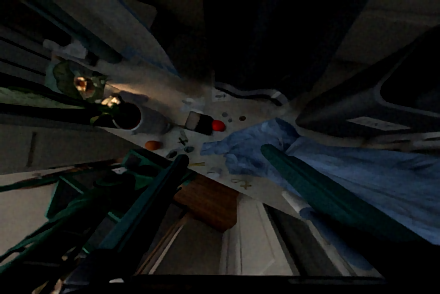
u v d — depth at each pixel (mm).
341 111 174
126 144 1149
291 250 473
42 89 242
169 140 414
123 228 56
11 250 175
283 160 91
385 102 127
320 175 69
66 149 759
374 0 173
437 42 124
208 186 1409
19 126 534
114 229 56
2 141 527
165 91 385
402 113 133
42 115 248
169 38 340
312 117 236
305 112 267
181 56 307
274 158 106
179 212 1389
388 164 122
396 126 161
